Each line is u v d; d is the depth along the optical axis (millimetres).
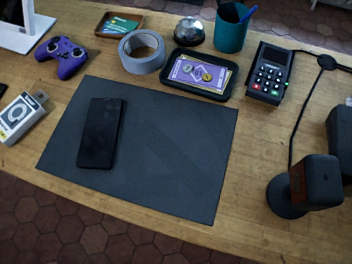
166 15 681
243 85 565
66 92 566
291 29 1969
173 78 569
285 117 525
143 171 474
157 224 431
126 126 519
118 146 498
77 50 575
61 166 479
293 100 545
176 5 2119
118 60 607
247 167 477
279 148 493
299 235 414
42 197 1369
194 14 2057
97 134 501
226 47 589
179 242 1258
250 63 595
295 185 356
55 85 577
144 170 475
